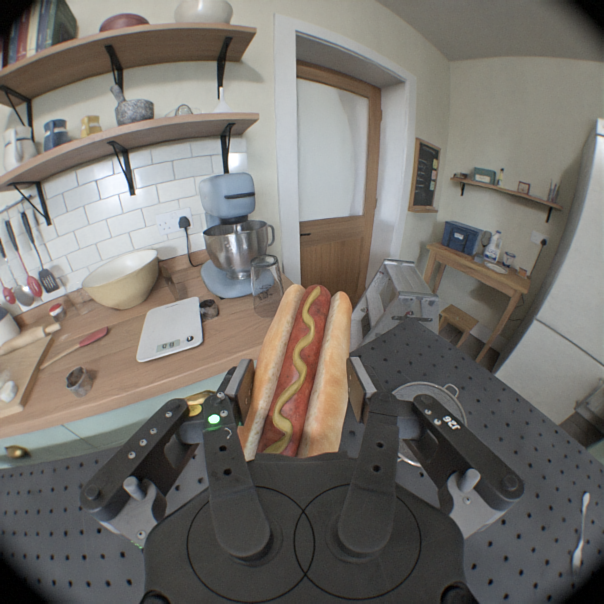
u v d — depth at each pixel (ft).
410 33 2.004
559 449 0.621
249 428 0.319
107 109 1.139
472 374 1.427
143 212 1.990
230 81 1.691
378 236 5.193
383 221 4.875
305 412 0.351
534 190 2.761
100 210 1.656
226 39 1.065
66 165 1.068
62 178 1.184
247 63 1.625
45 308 1.551
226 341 1.442
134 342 1.376
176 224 2.276
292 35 1.532
